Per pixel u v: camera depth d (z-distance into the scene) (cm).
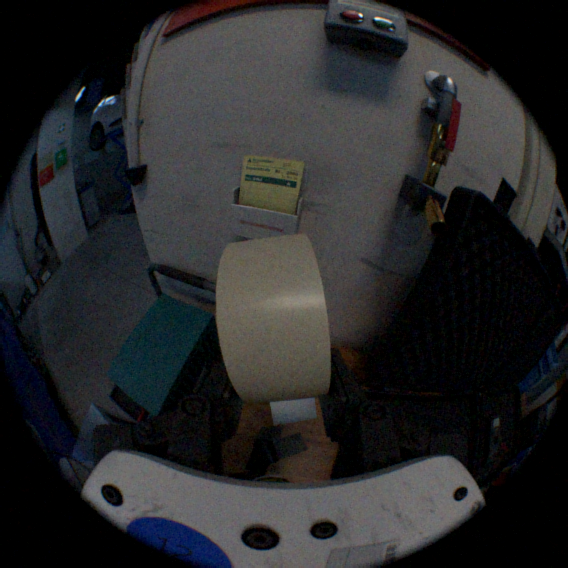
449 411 29.5
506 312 18.0
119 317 126.5
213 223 36.9
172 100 18.7
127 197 251.9
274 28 7.3
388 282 35.2
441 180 19.6
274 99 18.7
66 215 138.5
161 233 42.7
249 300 6.2
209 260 44.4
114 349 104.7
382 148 20.2
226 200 32.7
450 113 9.3
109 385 82.5
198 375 44.0
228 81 16.6
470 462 13.2
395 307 38.8
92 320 114.0
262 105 19.7
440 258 19.2
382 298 38.2
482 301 19.3
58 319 94.1
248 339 6.0
